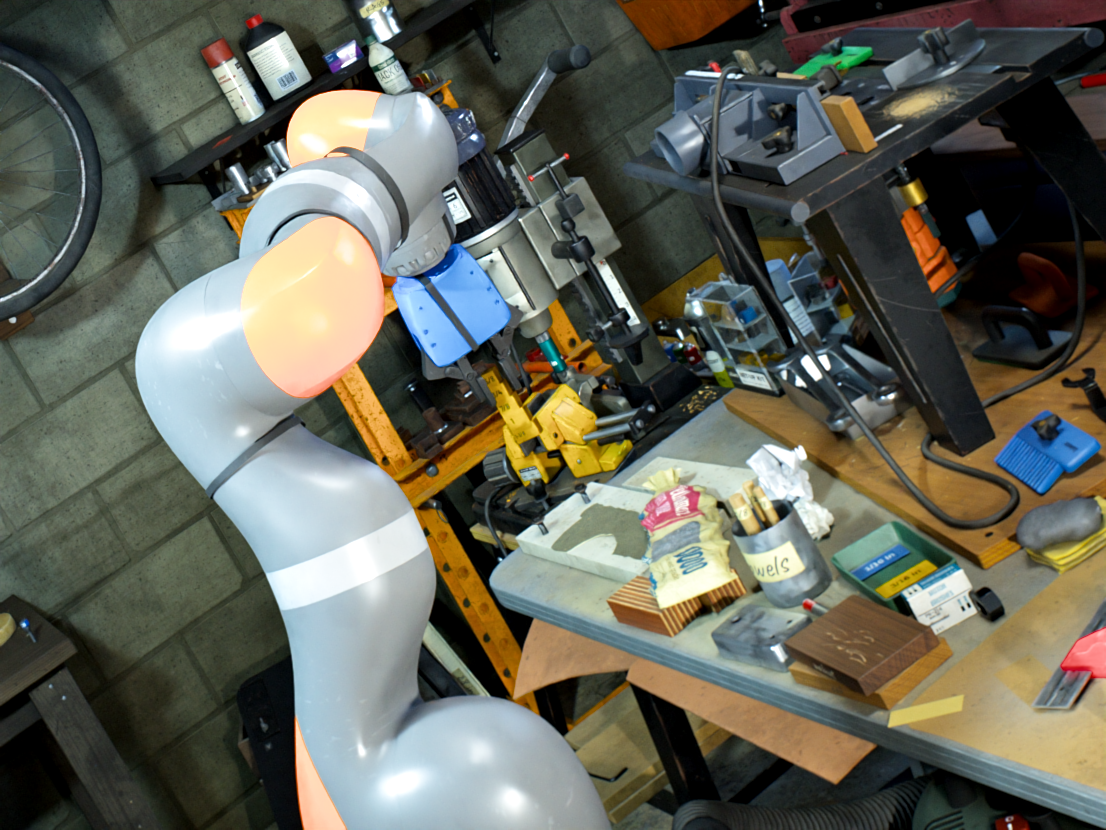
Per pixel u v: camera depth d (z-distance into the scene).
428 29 4.648
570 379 2.978
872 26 3.927
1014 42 2.167
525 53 4.726
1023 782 1.565
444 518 3.948
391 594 1.519
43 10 4.350
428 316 1.985
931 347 2.096
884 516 2.106
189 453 1.586
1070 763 1.538
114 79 4.390
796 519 2.022
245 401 1.559
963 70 2.175
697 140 2.305
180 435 1.587
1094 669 1.622
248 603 4.396
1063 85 3.705
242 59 4.492
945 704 1.707
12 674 3.675
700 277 4.763
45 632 3.817
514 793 1.469
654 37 4.729
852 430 2.282
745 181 2.229
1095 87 3.591
